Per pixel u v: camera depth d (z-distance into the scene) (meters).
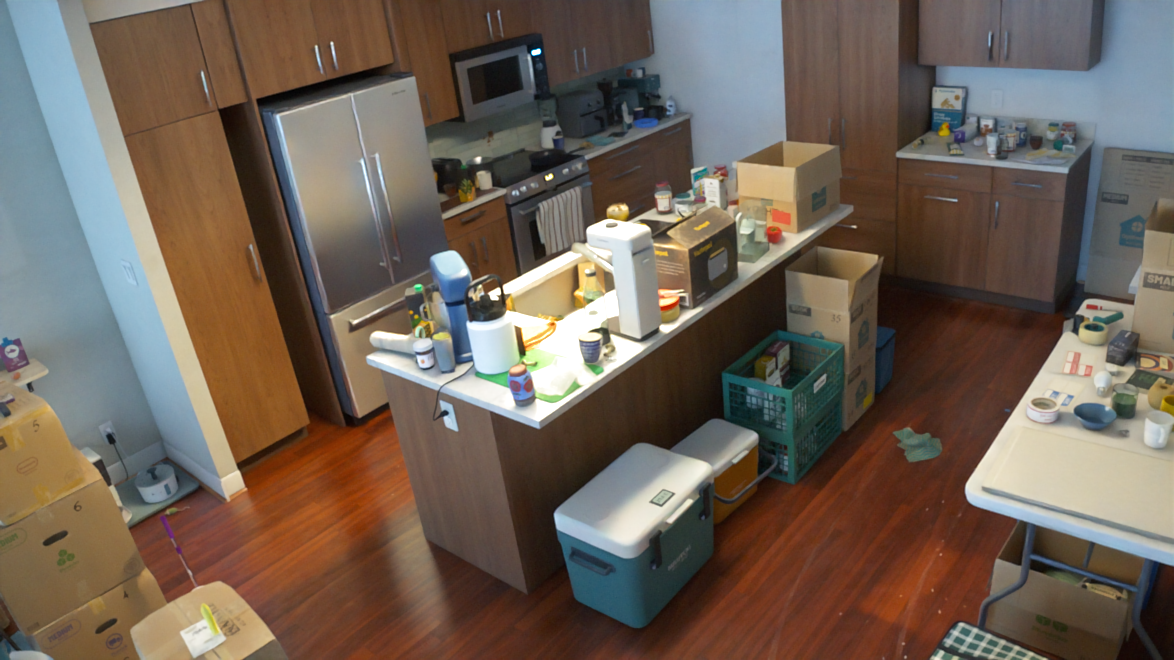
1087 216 5.048
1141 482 2.329
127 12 3.426
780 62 5.982
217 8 3.738
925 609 3.008
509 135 6.095
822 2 4.968
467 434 3.135
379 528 3.839
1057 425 2.664
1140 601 2.400
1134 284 3.398
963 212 4.936
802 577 3.242
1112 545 2.200
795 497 3.687
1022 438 2.597
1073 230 4.876
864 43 4.907
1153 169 4.650
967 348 4.658
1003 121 5.137
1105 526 2.219
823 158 4.021
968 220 4.935
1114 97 4.681
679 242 3.273
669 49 6.540
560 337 3.289
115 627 3.011
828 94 5.189
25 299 3.899
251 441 4.325
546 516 3.333
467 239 5.182
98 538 2.910
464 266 3.115
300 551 3.747
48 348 4.025
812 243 5.702
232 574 3.648
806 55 5.176
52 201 3.909
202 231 3.909
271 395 4.365
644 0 6.418
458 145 5.762
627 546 2.902
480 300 3.015
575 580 3.199
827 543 3.396
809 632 2.988
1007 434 2.658
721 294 3.470
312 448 4.540
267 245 4.423
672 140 6.556
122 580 3.006
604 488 3.196
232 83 3.871
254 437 4.334
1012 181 4.675
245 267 4.115
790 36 5.192
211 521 4.028
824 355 3.959
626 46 6.369
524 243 5.503
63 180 3.928
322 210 4.183
